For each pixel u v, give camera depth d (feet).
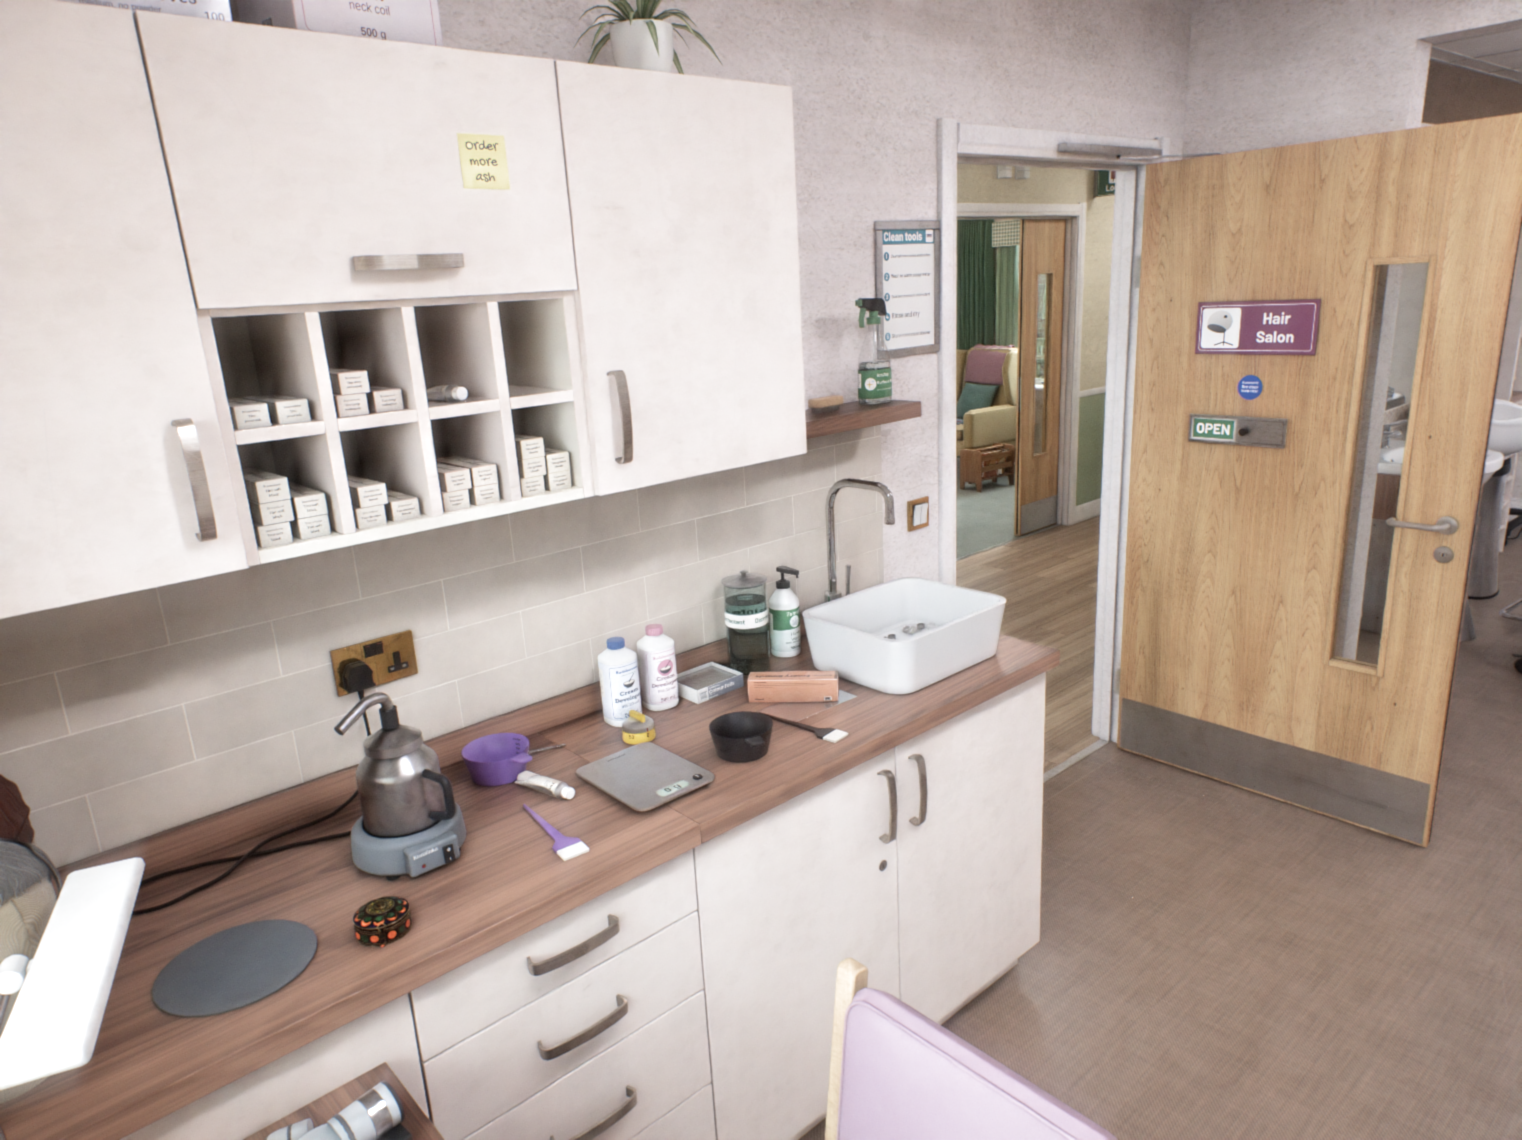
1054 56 9.344
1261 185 9.862
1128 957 8.776
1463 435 9.094
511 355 5.953
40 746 4.950
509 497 5.418
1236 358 10.391
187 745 5.385
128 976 4.541
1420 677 9.793
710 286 5.957
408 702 6.170
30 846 3.915
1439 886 9.540
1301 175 9.588
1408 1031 7.816
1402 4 9.422
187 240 4.160
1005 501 26.075
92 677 5.043
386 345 5.072
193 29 4.055
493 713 6.575
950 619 8.056
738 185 5.967
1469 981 8.310
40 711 4.925
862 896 6.773
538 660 6.733
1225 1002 8.198
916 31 8.109
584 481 5.686
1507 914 9.106
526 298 5.263
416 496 5.222
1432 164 8.828
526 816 5.709
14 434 3.895
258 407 4.542
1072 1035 7.929
